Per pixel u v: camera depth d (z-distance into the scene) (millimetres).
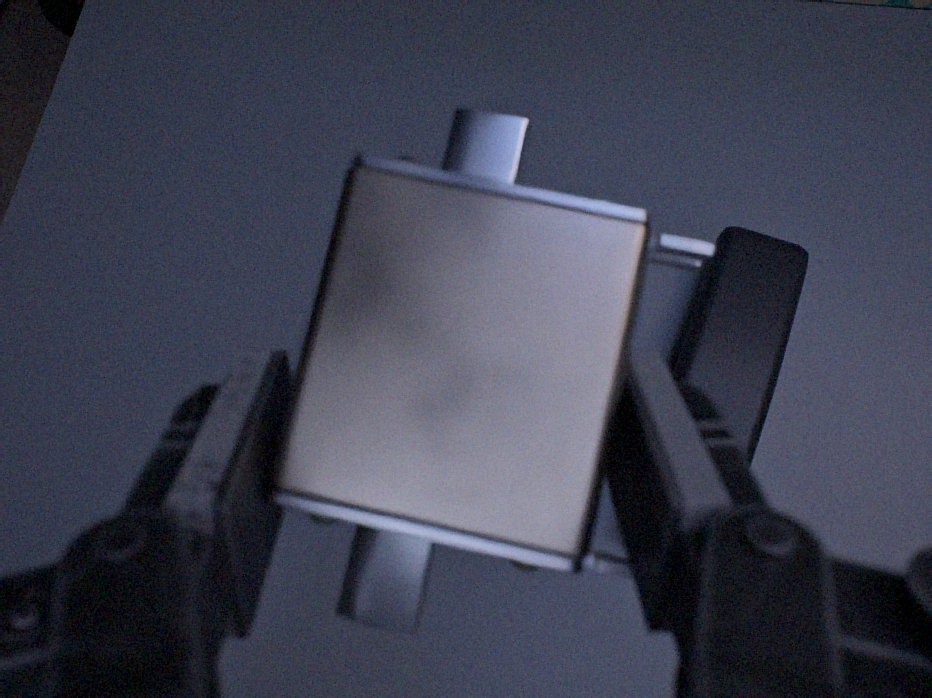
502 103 443
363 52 460
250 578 95
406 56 457
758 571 75
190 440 100
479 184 105
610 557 114
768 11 451
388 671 354
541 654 353
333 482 100
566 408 100
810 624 70
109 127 454
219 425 96
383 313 103
